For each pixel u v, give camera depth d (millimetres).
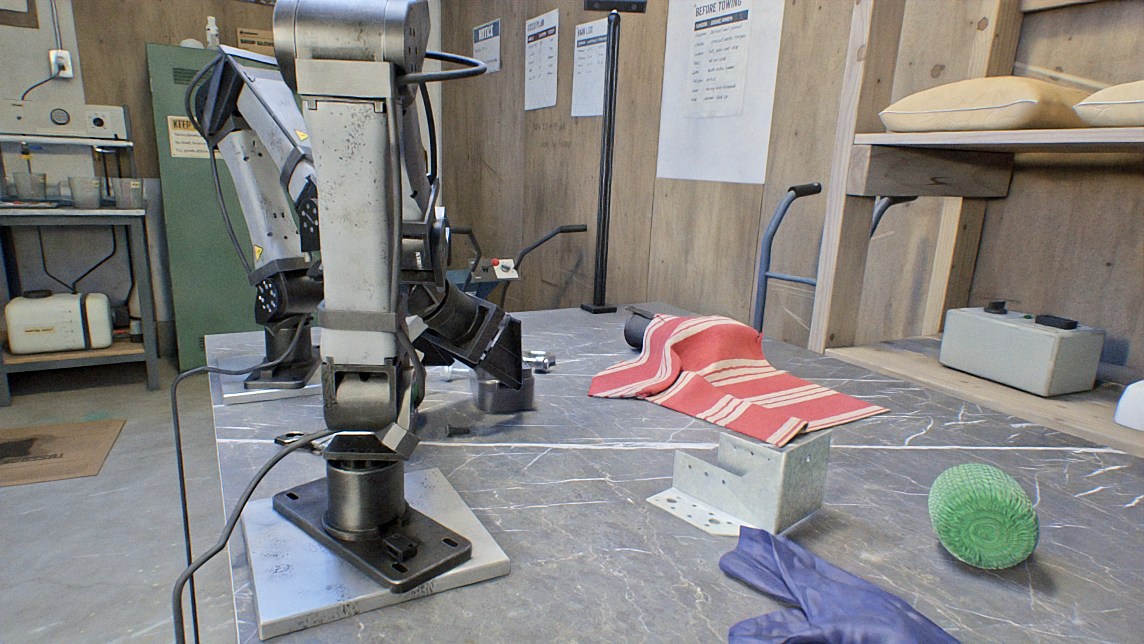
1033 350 1089
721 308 2256
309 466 717
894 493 708
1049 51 1375
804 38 1881
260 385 897
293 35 454
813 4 1847
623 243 2718
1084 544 627
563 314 1469
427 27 548
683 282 2415
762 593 533
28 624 1752
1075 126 1071
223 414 848
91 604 1832
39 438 2820
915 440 851
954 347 1212
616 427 853
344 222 498
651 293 2585
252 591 513
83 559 2026
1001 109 1031
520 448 780
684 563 568
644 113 2529
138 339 3452
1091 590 558
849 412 930
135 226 3226
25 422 2984
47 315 3179
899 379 1099
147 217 3814
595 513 643
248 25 3829
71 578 1937
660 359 1077
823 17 1823
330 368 527
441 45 4280
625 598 520
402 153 597
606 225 1470
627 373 1063
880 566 577
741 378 1054
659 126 2470
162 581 1935
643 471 734
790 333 2008
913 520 655
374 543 537
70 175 3610
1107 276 1320
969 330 1184
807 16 1867
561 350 1190
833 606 484
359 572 516
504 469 726
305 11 455
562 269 3169
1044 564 591
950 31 1538
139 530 2184
